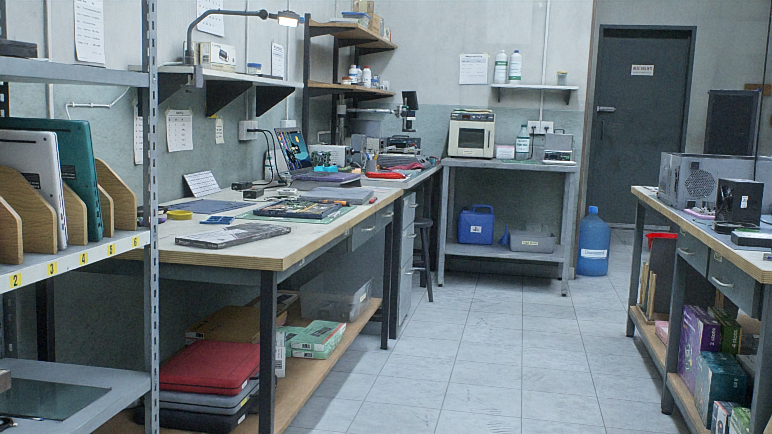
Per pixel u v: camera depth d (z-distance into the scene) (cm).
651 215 785.2
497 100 522.5
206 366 213.9
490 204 533.1
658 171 777.8
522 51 515.1
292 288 384.0
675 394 272.1
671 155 304.5
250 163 353.4
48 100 200.0
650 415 289.9
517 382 320.0
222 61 274.1
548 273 531.8
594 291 495.3
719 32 740.3
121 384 172.8
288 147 330.9
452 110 528.8
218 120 312.9
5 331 187.2
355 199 280.2
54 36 201.7
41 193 141.9
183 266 185.2
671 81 763.8
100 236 155.3
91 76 146.0
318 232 215.7
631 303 390.6
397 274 368.4
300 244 195.6
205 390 204.8
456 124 498.0
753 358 248.7
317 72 456.4
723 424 221.4
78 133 147.8
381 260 373.8
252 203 271.6
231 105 326.1
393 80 533.2
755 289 187.0
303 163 342.9
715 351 257.3
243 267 178.3
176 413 203.9
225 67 276.3
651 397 308.9
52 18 200.4
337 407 285.6
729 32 738.7
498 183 530.1
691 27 743.7
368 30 426.9
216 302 323.5
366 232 289.9
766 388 181.3
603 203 791.9
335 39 469.8
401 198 362.9
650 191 361.0
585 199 784.4
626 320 426.4
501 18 514.6
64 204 150.4
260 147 365.5
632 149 779.4
